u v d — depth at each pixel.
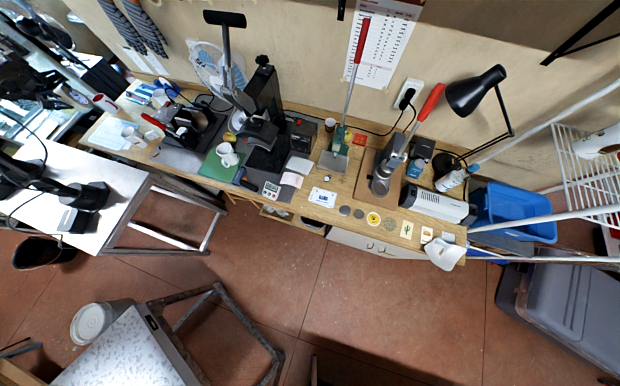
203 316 1.355
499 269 1.448
